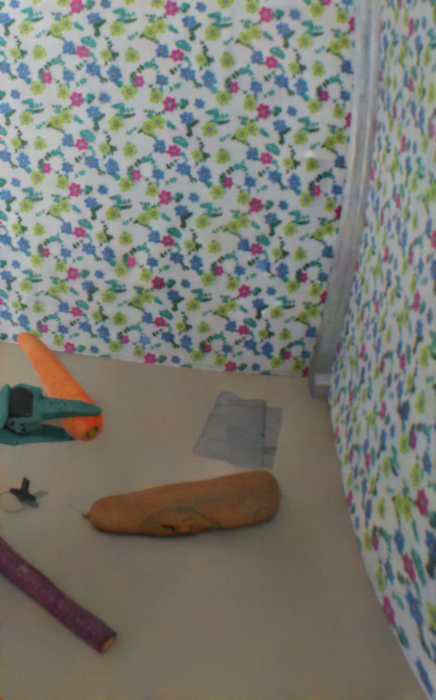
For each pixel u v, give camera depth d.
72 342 0.888
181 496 0.498
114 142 0.789
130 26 0.742
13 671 0.364
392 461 0.418
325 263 0.722
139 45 0.744
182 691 0.346
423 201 0.447
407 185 0.497
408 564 0.366
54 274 0.869
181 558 0.474
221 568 0.452
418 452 0.374
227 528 0.505
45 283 0.878
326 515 0.495
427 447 0.361
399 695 0.352
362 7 0.598
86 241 0.839
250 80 0.704
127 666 0.364
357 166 0.650
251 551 0.467
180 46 0.726
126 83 0.763
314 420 0.662
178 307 0.814
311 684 0.351
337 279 0.692
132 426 0.705
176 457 0.635
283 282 0.750
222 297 0.787
